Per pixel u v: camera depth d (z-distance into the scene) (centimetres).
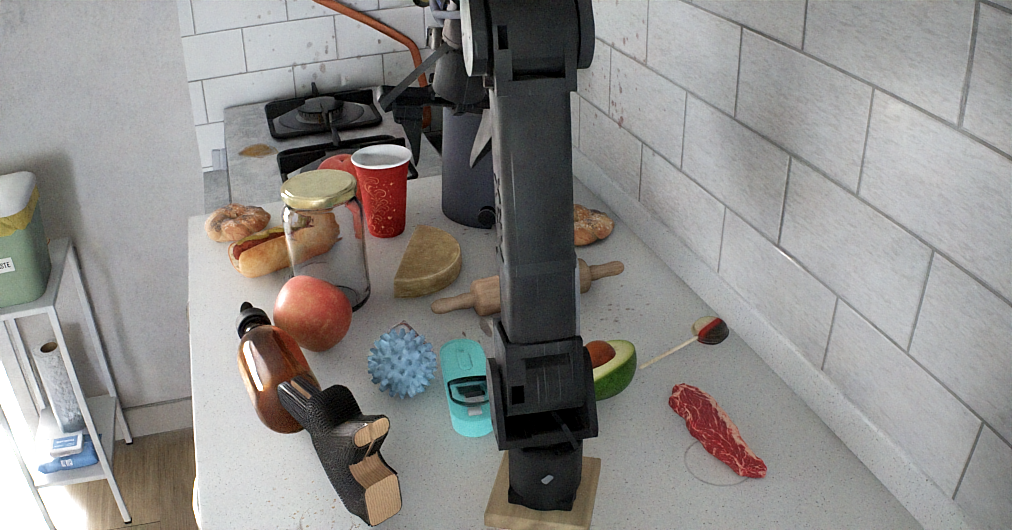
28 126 164.1
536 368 64.1
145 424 206.0
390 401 83.3
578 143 127.6
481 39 55.2
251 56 173.8
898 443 68.0
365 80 184.8
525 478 66.6
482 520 69.1
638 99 105.9
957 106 55.5
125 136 173.1
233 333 94.1
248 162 147.7
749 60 80.9
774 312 84.8
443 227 115.9
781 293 83.0
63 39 158.7
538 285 61.9
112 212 179.7
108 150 173.1
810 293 78.1
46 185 171.3
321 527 68.4
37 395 189.2
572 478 67.1
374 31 180.3
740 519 67.9
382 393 84.4
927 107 58.7
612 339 91.8
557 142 58.7
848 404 73.8
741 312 90.0
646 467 74.1
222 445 77.4
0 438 203.6
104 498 186.8
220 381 86.2
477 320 95.7
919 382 64.5
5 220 141.5
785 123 77.2
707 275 95.9
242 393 84.5
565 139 58.7
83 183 174.3
